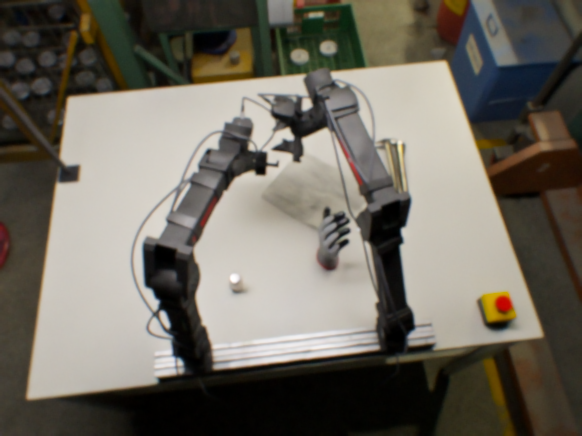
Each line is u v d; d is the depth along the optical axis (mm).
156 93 1532
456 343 1152
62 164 1331
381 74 1556
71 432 1755
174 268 800
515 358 1774
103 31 1669
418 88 1526
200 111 1495
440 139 1432
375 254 900
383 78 1548
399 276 955
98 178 1385
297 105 1067
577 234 2005
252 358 1118
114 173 1392
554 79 1772
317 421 1761
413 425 1750
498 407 1775
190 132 1457
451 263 1248
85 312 1200
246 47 2322
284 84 1542
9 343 1910
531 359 1771
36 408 1795
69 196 1358
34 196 2226
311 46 2474
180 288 787
